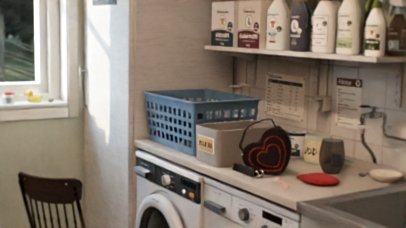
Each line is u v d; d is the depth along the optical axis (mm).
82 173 3595
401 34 2291
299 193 2123
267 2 2783
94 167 3440
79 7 3457
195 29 3159
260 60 3165
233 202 2367
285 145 2348
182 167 2700
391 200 2167
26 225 3461
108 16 3162
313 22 2494
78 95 3521
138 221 2959
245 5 2876
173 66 3120
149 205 2852
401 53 2302
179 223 2666
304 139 2636
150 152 3005
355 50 2324
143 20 3001
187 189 2621
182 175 2661
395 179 2278
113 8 3104
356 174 2421
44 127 3442
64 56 3476
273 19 2697
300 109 2918
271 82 3093
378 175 2371
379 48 2229
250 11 2842
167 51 3091
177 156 2685
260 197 2249
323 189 2183
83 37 3492
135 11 2975
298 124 2940
